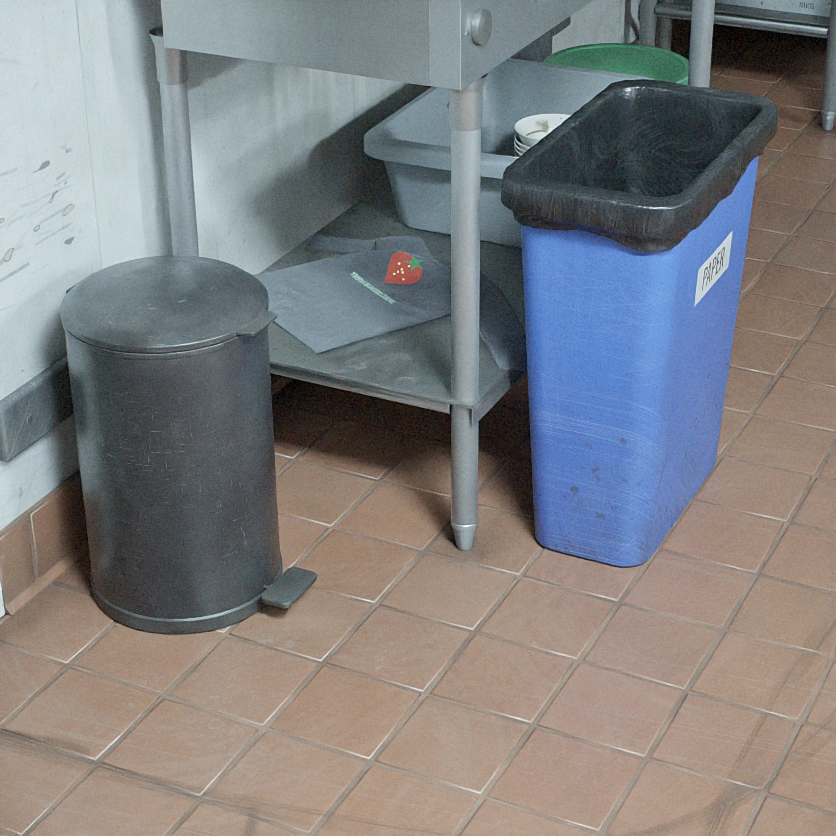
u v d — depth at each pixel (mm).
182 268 2589
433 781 2380
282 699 2533
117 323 2466
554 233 2569
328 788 2368
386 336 2914
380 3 2431
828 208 4068
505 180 2551
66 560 2828
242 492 2605
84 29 2605
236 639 2657
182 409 2495
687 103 2865
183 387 2480
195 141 2938
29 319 2637
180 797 2354
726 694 2532
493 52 2505
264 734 2466
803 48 5092
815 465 3080
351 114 3404
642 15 4583
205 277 2563
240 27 2546
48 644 2650
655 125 2902
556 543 2837
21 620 2703
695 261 2627
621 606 2721
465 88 2482
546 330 2654
